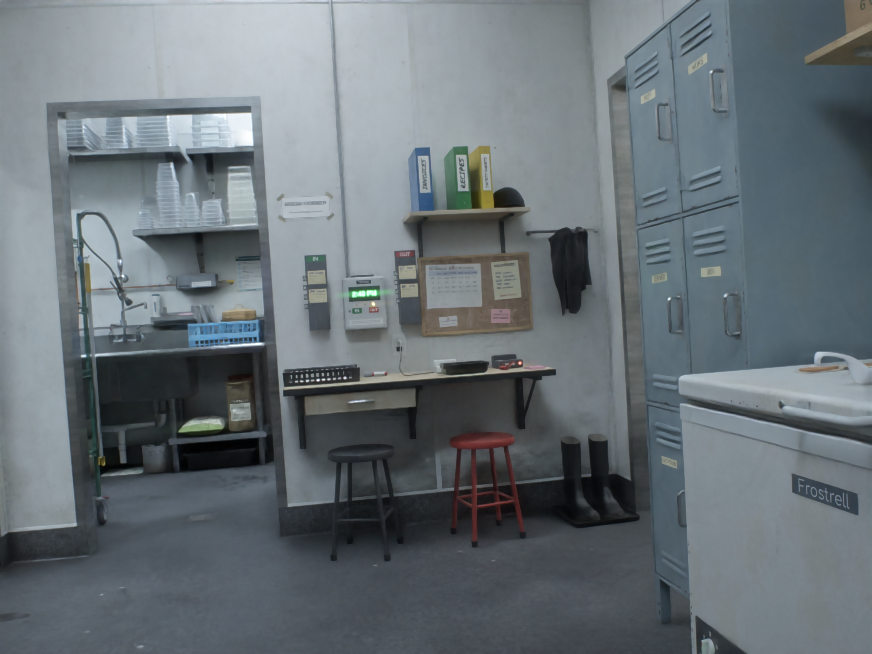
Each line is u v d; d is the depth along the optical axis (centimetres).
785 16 182.9
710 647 164.6
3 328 346.7
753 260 182.3
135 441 597.4
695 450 169.2
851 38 160.9
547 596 271.6
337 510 329.0
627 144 369.1
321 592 290.1
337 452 333.6
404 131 375.0
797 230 184.1
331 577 306.5
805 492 130.7
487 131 381.6
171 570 326.7
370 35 371.7
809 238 184.6
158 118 596.7
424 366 378.2
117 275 593.5
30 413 349.1
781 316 183.7
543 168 386.5
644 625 241.0
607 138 377.5
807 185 184.4
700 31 193.6
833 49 166.8
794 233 183.9
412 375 356.5
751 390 145.1
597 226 391.5
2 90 345.0
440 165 378.1
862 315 187.3
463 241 380.4
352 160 371.1
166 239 599.1
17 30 345.6
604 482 374.3
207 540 370.4
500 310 382.6
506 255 382.4
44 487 350.5
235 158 605.7
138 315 596.5
